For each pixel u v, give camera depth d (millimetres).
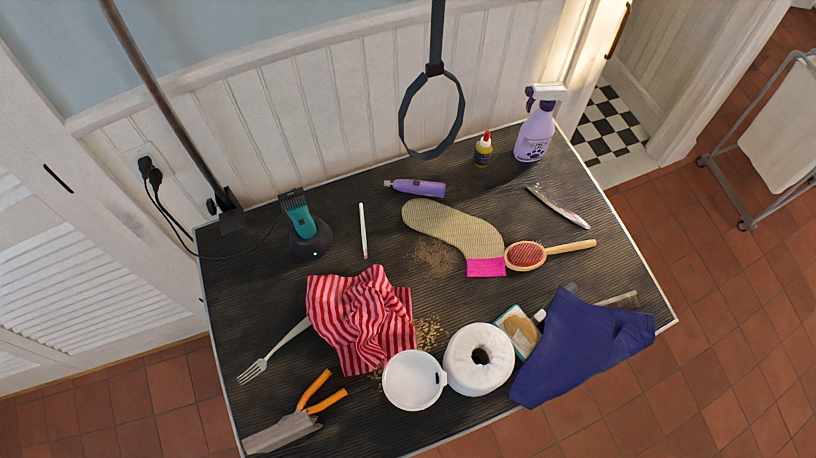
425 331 812
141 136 708
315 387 744
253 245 888
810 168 1419
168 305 1299
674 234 1824
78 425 1334
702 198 1923
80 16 468
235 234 899
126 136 687
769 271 1735
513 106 1114
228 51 650
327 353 787
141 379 1458
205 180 884
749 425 1398
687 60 1688
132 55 523
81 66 531
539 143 941
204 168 787
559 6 849
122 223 844
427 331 813
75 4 449
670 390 1490
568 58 1018
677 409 1452
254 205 936
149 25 541
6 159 572
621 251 900
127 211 822
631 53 2026
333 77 799
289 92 784
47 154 601
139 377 1461
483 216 934
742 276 1724
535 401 739
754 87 2370
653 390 1493
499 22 834
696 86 1593
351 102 876
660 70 1875
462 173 985
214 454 1350
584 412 1462
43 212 718
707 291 1690
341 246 893
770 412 1414
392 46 789
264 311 821
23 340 1058
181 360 1509
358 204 941
